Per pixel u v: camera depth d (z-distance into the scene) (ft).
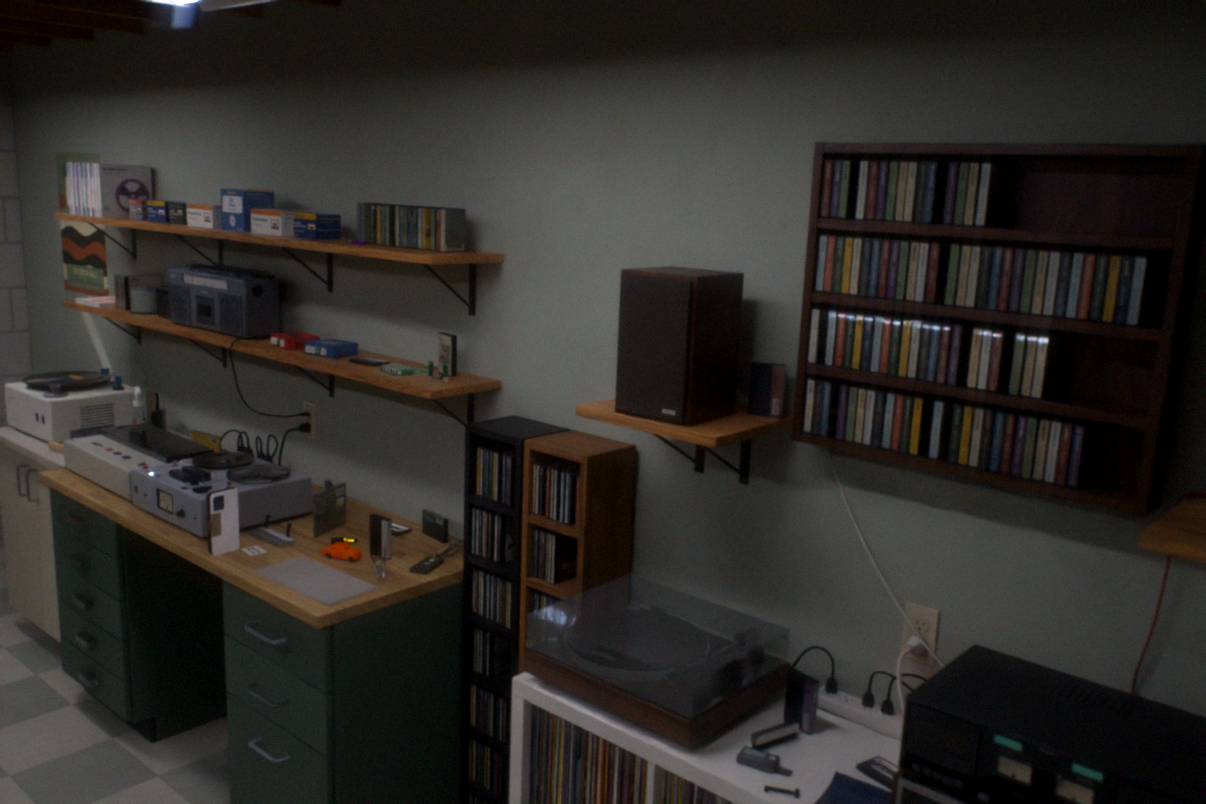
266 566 8.696
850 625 7.013
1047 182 5.788
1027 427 5.783
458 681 8.980
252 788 8.963
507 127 8.556
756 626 7.533
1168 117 5.370
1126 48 5.458
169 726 10.922
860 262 6.342
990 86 5.945
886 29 6.309
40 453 11.813
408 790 8.752
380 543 8.970
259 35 10.774
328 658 7.930
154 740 10.820
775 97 6.872
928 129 6.217
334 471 10.897
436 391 8.462
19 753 10.538
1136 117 5.469
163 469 10.007
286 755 8.495
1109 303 5.433
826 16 6.557
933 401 6.304
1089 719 5.114
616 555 8.060
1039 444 5.763
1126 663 5.859
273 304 10.770
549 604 8.149
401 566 8.819
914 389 6.182
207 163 11.796
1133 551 5.757
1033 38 5.757
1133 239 5.291
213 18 11.318
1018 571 6.201
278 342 10.150
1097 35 5.542
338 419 10.724
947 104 6.122
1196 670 5.623
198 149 11.888
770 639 7.466
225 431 12.317
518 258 8.669
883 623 6.845
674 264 7.602
